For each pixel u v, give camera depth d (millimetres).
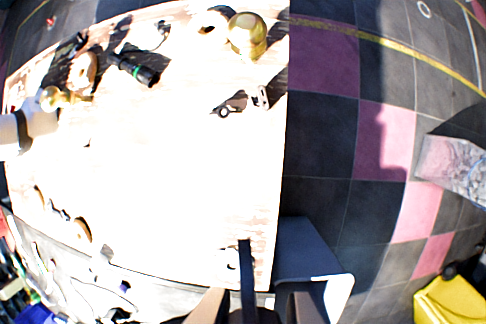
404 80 1019
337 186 1186
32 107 287
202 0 306
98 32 318
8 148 210
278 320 53
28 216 450
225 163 373
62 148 381
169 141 369
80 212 417
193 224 402
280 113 351
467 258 1327
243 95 347
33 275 573
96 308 532
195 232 406
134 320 518
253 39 202
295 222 1135
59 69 335
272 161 370
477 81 920
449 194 1166
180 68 339
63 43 318
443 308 971
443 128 1062
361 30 970
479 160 568
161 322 504
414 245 1270
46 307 654
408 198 1186
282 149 364
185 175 381
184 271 432
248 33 194
